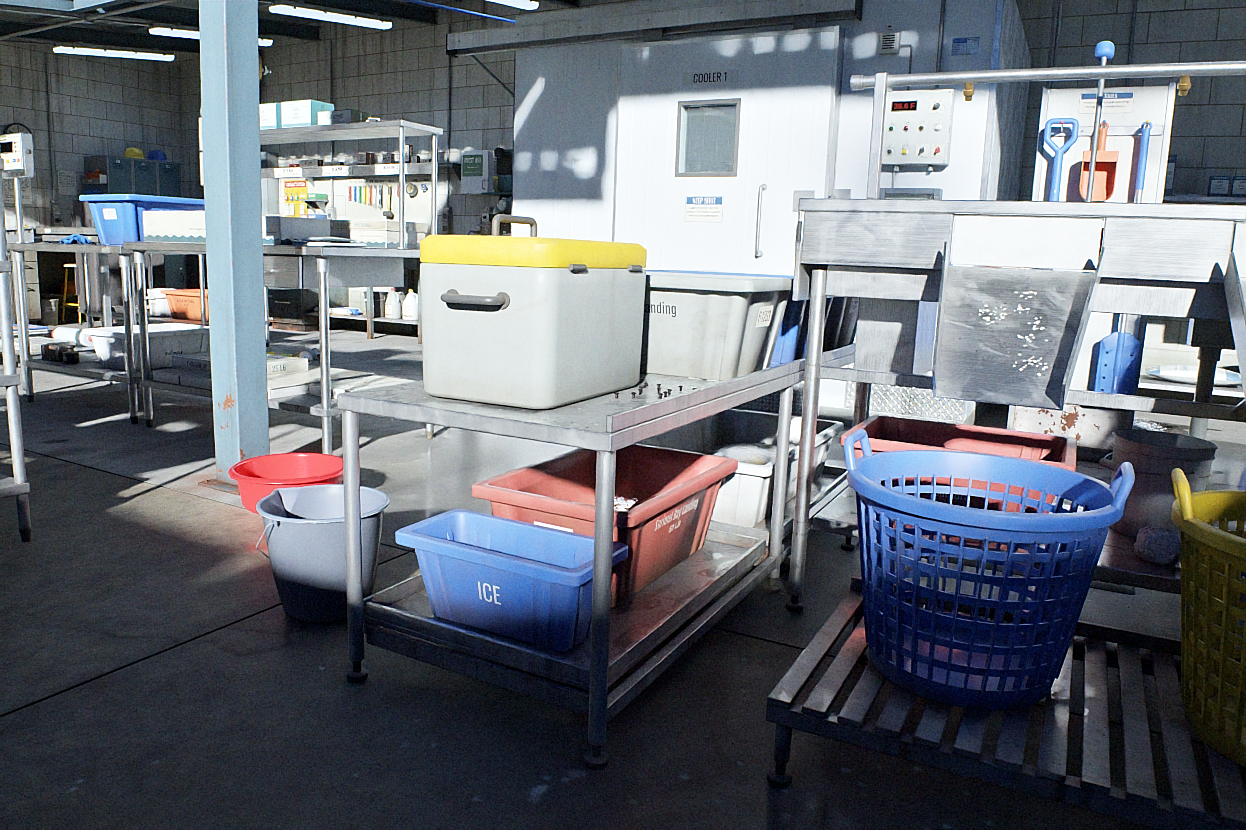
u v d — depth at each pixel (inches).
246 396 120.58
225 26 110.36
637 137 197.36
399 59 336.24
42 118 348.41
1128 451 81.26
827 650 64.11
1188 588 52.72
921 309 84.21
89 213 315.73
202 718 62.66
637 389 72.65
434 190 151.89
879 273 78.18
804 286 82.08
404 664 72.61
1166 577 71.30
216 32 111.14
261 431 123.57
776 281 78.88
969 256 73.26
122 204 158.33
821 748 62.13
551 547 70.06
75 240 165.68
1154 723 66.40
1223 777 48.29
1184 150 218.45
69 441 146.91
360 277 146.23
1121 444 82.25
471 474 135.66
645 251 71.23
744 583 82.75
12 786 53.23
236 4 111.25
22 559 91.84
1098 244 68.42
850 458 60.69
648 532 75.11
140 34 348.33
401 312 332.74
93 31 332.38
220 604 82.94
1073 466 76.78
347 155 356.16
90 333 168.80
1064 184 160.62
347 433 65.53
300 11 268.19
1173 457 78.49
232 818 51.69
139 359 167.86
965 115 166.91
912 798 56.37
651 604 74.97
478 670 64.24
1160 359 228.06
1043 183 162.32
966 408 178.72
